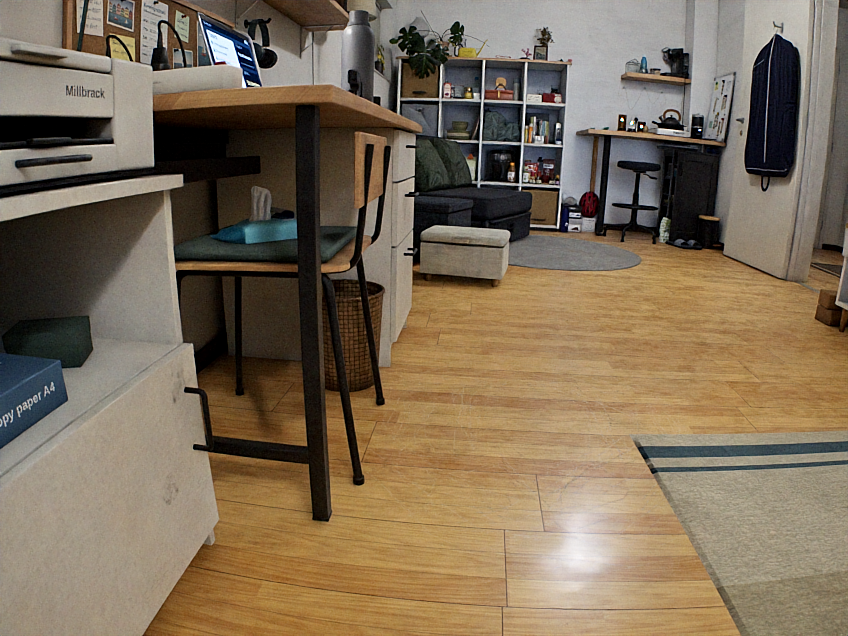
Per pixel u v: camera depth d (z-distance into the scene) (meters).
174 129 1.212
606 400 1.485
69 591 0.474
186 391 0.745
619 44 4.534
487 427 1.329
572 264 3.302
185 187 1.448
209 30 1.067
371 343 1.370
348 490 1.059
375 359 1.387
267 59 1.768
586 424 1.349
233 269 0.950
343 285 1.599
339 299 1.393
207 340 1.653
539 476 1.123
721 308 2.468
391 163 1.495
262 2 1.798
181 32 1.284
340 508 1.001
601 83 4.663
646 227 4.538
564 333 2.042
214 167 1.214
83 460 0.517
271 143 1.507
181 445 0.739
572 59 4.625
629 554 0.881
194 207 1.511
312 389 0.879
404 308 1.823
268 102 0.718
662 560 0.861
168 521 0.697
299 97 0.712
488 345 1.894
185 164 1.080
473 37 4.653
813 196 3.013
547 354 1.824
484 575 0.840
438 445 1.240
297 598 0.773
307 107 0.744
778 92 3.004
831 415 1.369
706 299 2.626
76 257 0.731
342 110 0.852
